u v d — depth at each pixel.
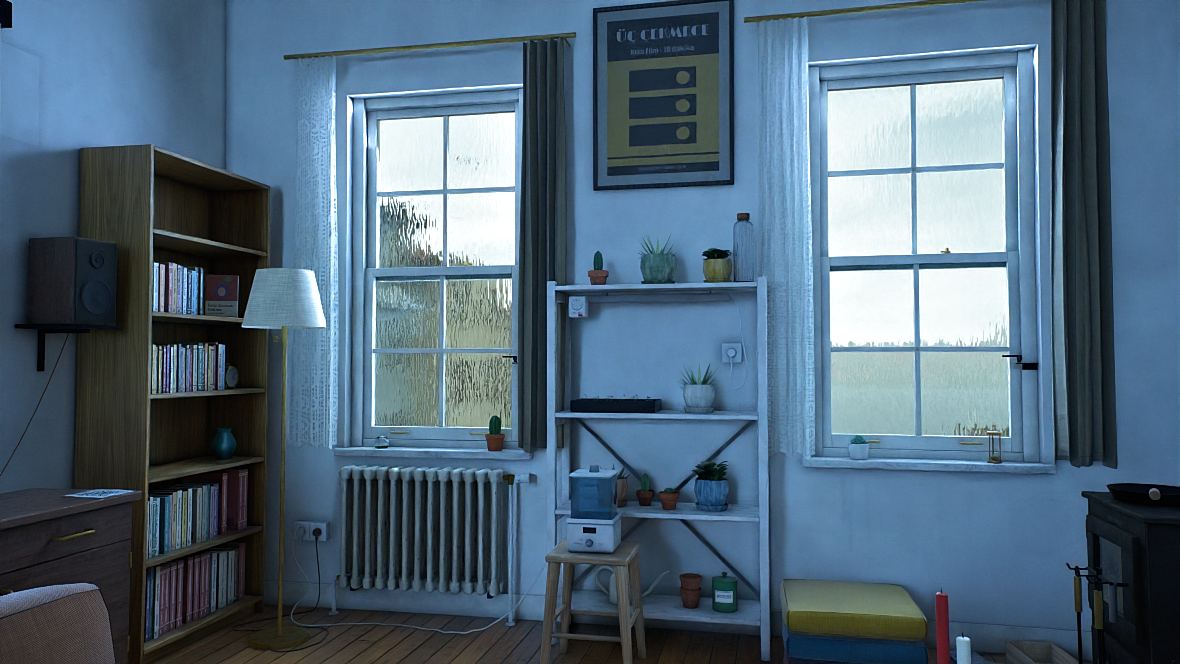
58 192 3.337
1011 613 3.507
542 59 3.874
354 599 4.102
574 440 3.910
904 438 3.689
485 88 4.093
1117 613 2.620
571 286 3.608
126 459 3.337
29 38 3.226
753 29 3.804
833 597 3.241
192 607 3.681
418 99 4.208
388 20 4.174
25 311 3.188
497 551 3.864
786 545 3.698
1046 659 3.323
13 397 3.137
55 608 1.153
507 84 4.036
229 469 4.030
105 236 3.391
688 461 3.798
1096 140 3.414
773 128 3.652
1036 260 3.573
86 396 3.384
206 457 4.072
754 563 3.724
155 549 3.454
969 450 3.634
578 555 3.195
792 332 3.594
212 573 3.808
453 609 3.997
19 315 3.164
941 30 3.639
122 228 3.377
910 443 3.684
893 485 3.616
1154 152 3.457
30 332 3.208
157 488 3.676
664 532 3.810
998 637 3.508
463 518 3.949
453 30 4.102
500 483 3.913
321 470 4.168
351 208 4.234
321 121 4.094
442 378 4.148
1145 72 3.474
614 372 3.882
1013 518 3.516
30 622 1.112
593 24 3.935
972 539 3.545
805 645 3.090
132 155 3.378
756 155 3.782
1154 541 2.528
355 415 4.206
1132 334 3.450
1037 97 3.558
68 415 3.373
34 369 3.224
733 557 3.743
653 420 3.837
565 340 3.807
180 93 4.017
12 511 2.628
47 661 1.115
